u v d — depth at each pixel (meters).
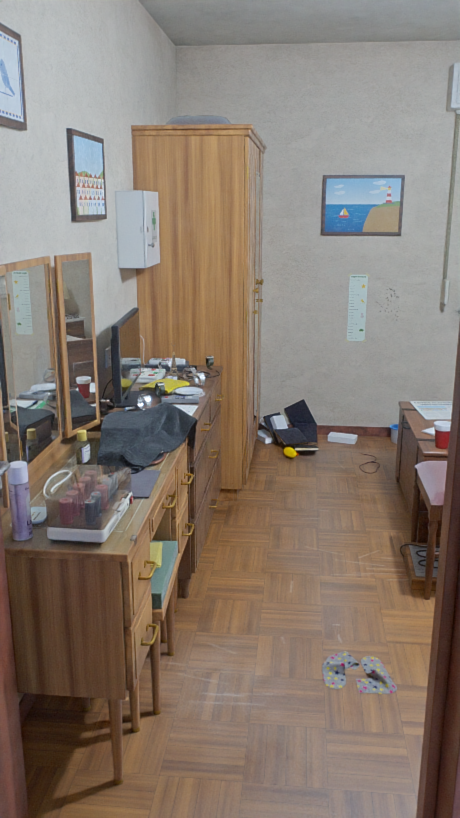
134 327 3.033
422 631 2.733
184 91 4.576
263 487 4.130
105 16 2.961
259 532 3.560
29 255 2.215
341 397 5.008
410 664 2.536
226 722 2.249
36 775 2.039
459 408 0.528
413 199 4.611
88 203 2.745
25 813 1.875
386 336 4.863
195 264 3.588
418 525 3.393
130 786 2.001
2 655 1.699
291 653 2.597
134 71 3.479
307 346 4.936
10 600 1.854
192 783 2.011
